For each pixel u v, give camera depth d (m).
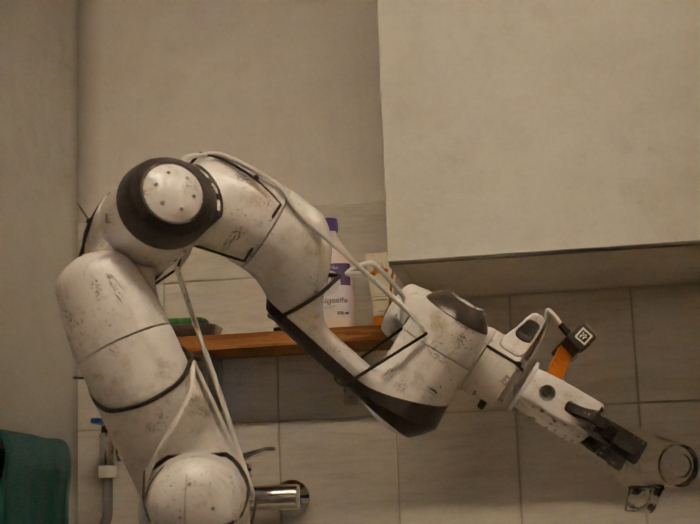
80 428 2.496
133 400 1.523
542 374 1.807
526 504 2.345
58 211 2.471
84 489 2.475
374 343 2.342
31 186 2.358
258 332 2.340
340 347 1.723
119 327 1.536
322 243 1.688
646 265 2.186
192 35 2.598
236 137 2.548
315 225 1.676
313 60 2.550
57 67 2.513
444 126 2.123
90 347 1.540
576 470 2.342
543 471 2.351
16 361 2.248
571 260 2.124
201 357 2.405
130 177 1.561
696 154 2.053
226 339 2.347
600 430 1.771
